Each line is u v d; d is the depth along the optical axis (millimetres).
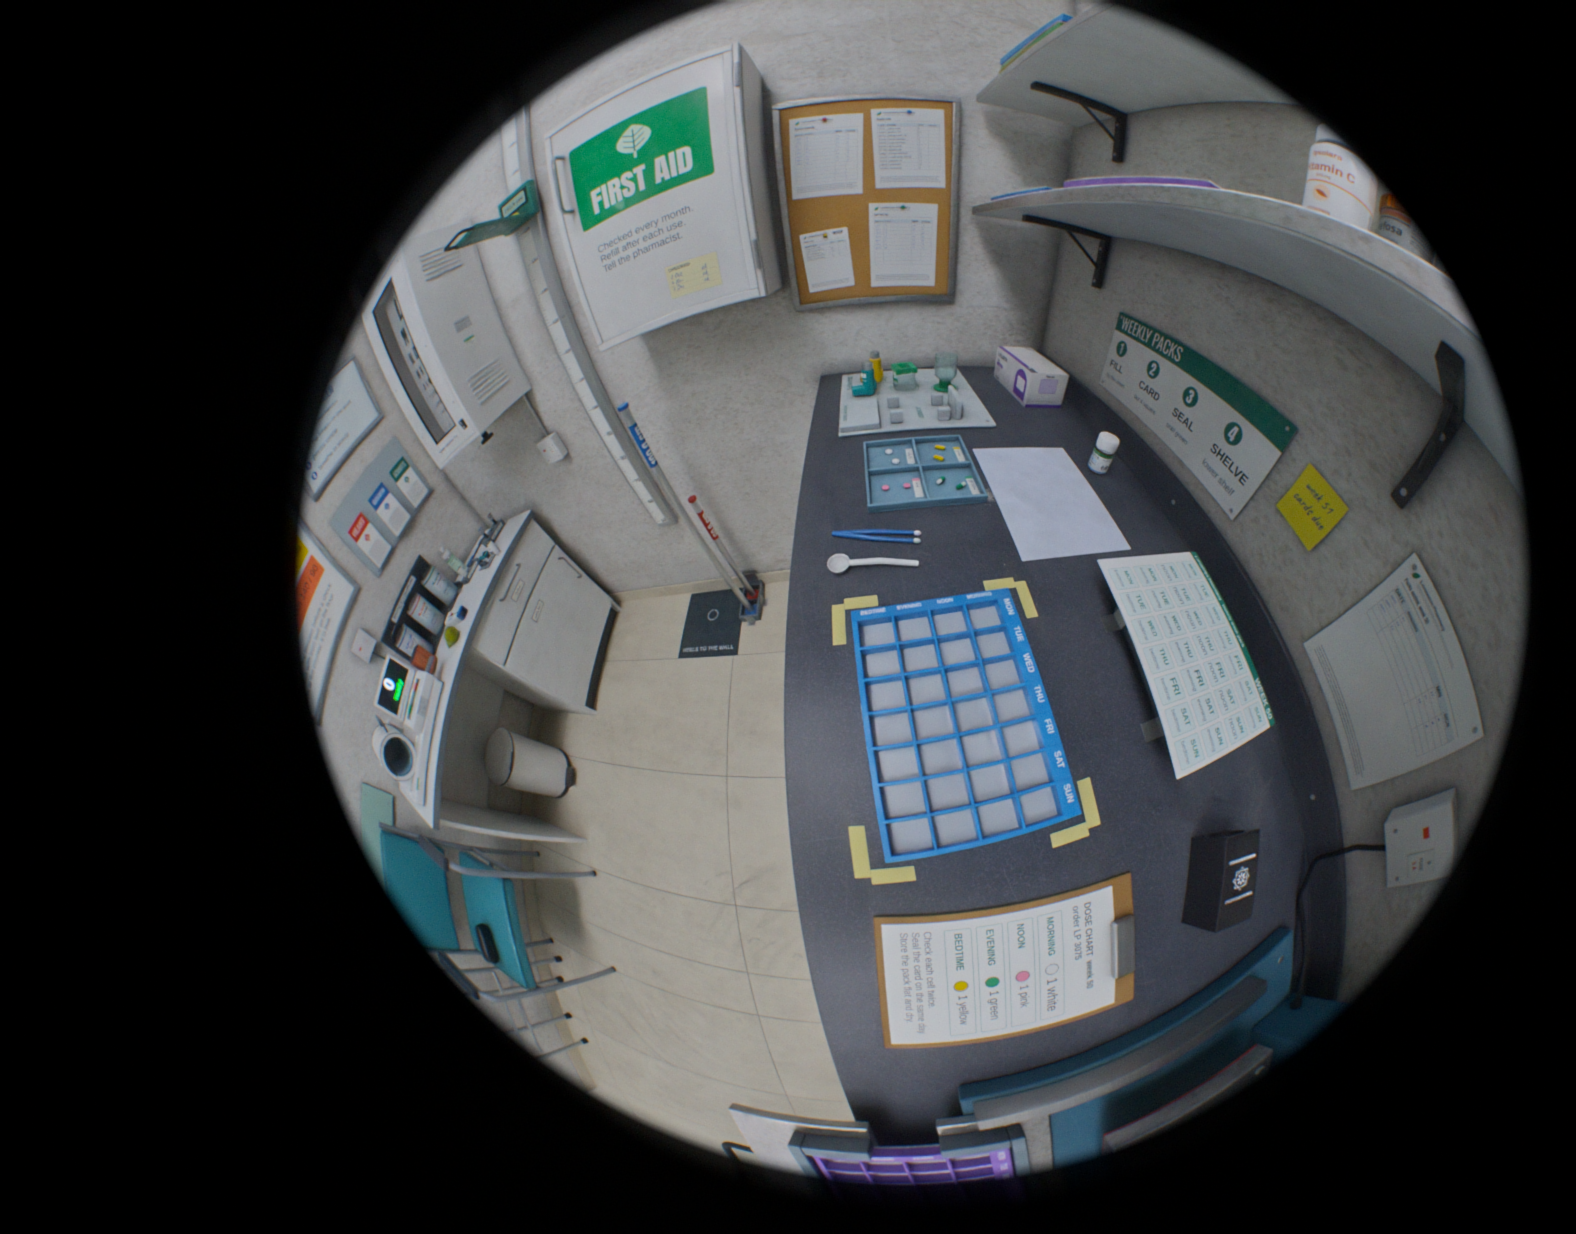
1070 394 688
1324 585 210
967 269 592
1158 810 235
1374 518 133
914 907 202
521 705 870
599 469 822
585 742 972
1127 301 423
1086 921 177
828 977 154
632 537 1103
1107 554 425
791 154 297
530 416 566
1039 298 656
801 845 234
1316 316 123
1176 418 414
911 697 317
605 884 623
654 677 1193
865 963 166
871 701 315
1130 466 547
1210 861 168
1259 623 305
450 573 554
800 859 225
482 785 475
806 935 180
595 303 341
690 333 599
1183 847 206
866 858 230
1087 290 514
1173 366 382
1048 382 621
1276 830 181
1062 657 341
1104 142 219
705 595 1439
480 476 601
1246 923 122
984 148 326
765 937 646
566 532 978
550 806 749
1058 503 482
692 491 1006
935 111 241
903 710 297
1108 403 583
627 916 566
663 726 1073
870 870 223
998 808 256
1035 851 229
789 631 361
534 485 756
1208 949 120
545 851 607
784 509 1158
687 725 1088
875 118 250
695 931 607
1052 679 328
